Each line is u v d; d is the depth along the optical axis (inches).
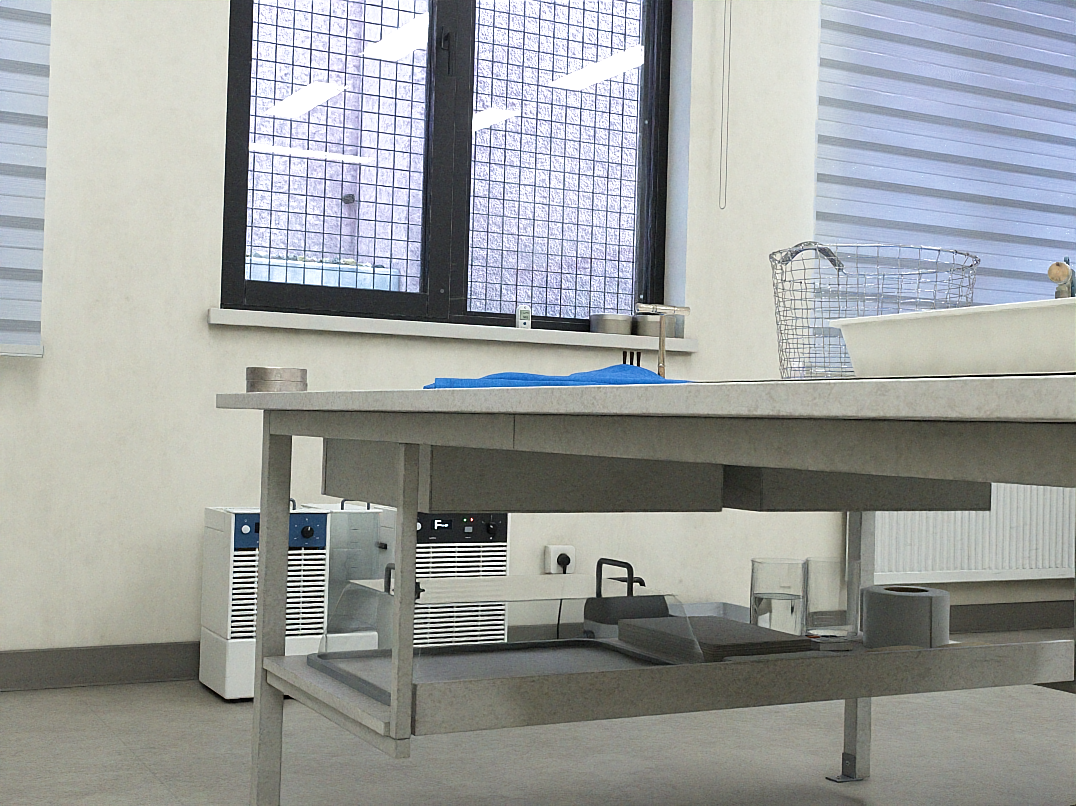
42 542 142.29
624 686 78.05
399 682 71.30
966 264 208.55
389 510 150.13
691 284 179.58
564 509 82.14
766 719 136.52
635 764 116.81
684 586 178.87
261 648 90.61
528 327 169.68
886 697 149.81
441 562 149.59
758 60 184.69
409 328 159.78
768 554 185.13
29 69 141.93
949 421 37.31
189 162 149.44
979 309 39.42
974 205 209.56
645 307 75.30
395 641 71.63
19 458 141.30
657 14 183.34
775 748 124.22
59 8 143.32
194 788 105.54
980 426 36.30
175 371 148.64
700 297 180.22
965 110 207.60
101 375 145.07
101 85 145.22
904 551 189.94
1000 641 193.41
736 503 91.08
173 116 148.67
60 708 132.56
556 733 127.60
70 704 134.47
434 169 167.37
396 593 71.74
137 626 146.69
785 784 111.73
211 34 150.62
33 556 141.89
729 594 182.16
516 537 167.60
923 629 99.29
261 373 89.80
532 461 81.16
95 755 114.86
